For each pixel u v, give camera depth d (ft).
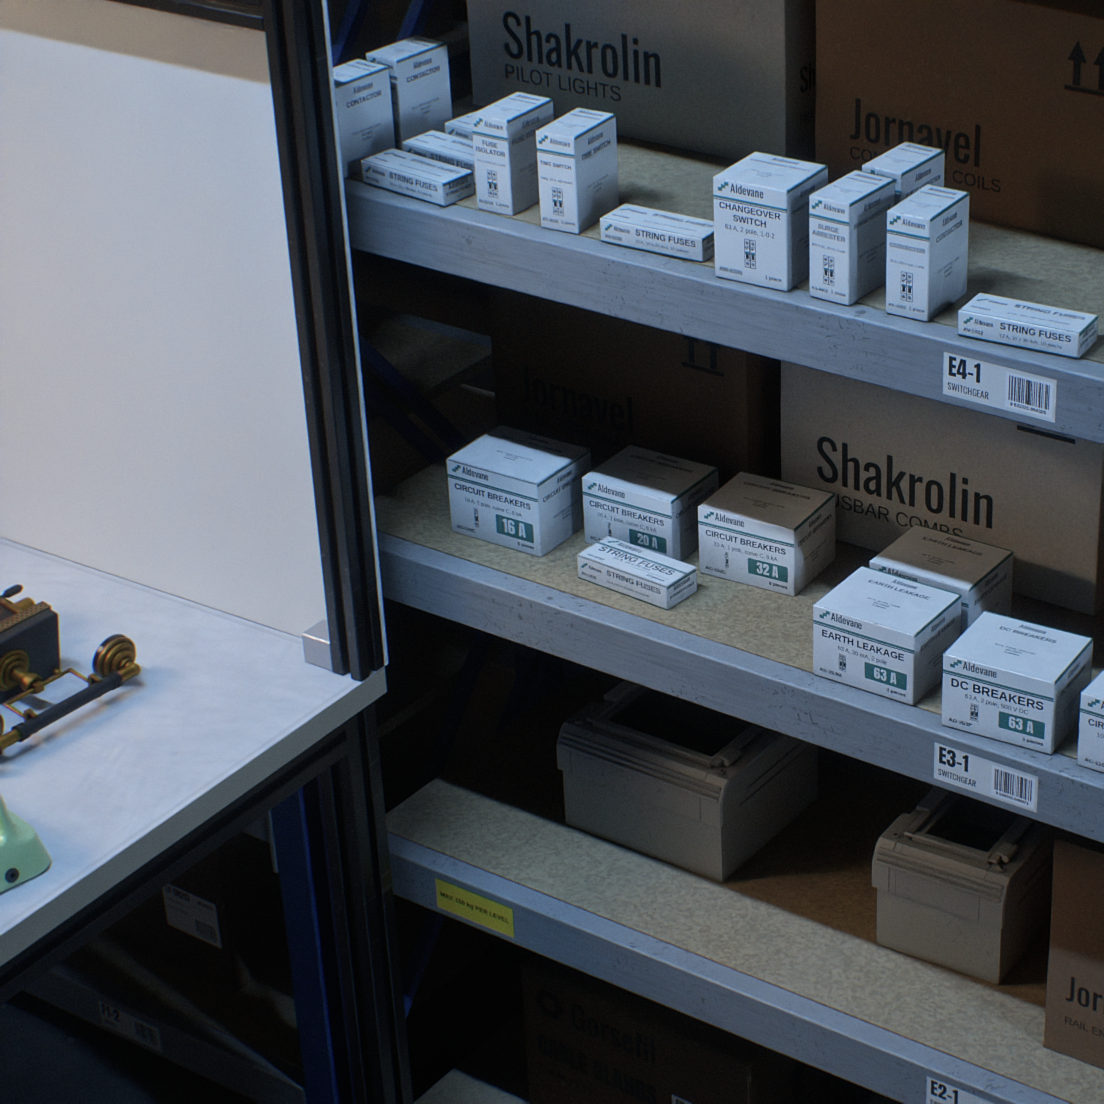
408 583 9.177
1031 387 7.385
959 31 8.043
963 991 9.102
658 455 9.222
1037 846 9.105
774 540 8.788
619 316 8.124
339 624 9.055
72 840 8.289
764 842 9.865
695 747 10.385
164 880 8.509
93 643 9.358
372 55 8.765
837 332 7.683
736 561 8.905
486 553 9.140
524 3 8.966
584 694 10.829
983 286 7.814
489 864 9.781
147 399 9.274
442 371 10.466
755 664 8.480
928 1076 8.770
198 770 8.635
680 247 7.998
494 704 12.211
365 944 9.619
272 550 9.264
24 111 8.979
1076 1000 8.668
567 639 8.853
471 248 8.348
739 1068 9.862
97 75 8.718
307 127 8.146
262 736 8.814
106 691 8.936
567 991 10.279
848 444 8.995
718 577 8.979
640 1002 10.164
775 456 9.393
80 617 9.521
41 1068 11.570
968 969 9.167
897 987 9.124
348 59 9.269
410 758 12.710
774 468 9.410
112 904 8.338
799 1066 10.164
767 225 7.717
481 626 9.062
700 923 9.454
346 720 9.095
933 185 7.665
